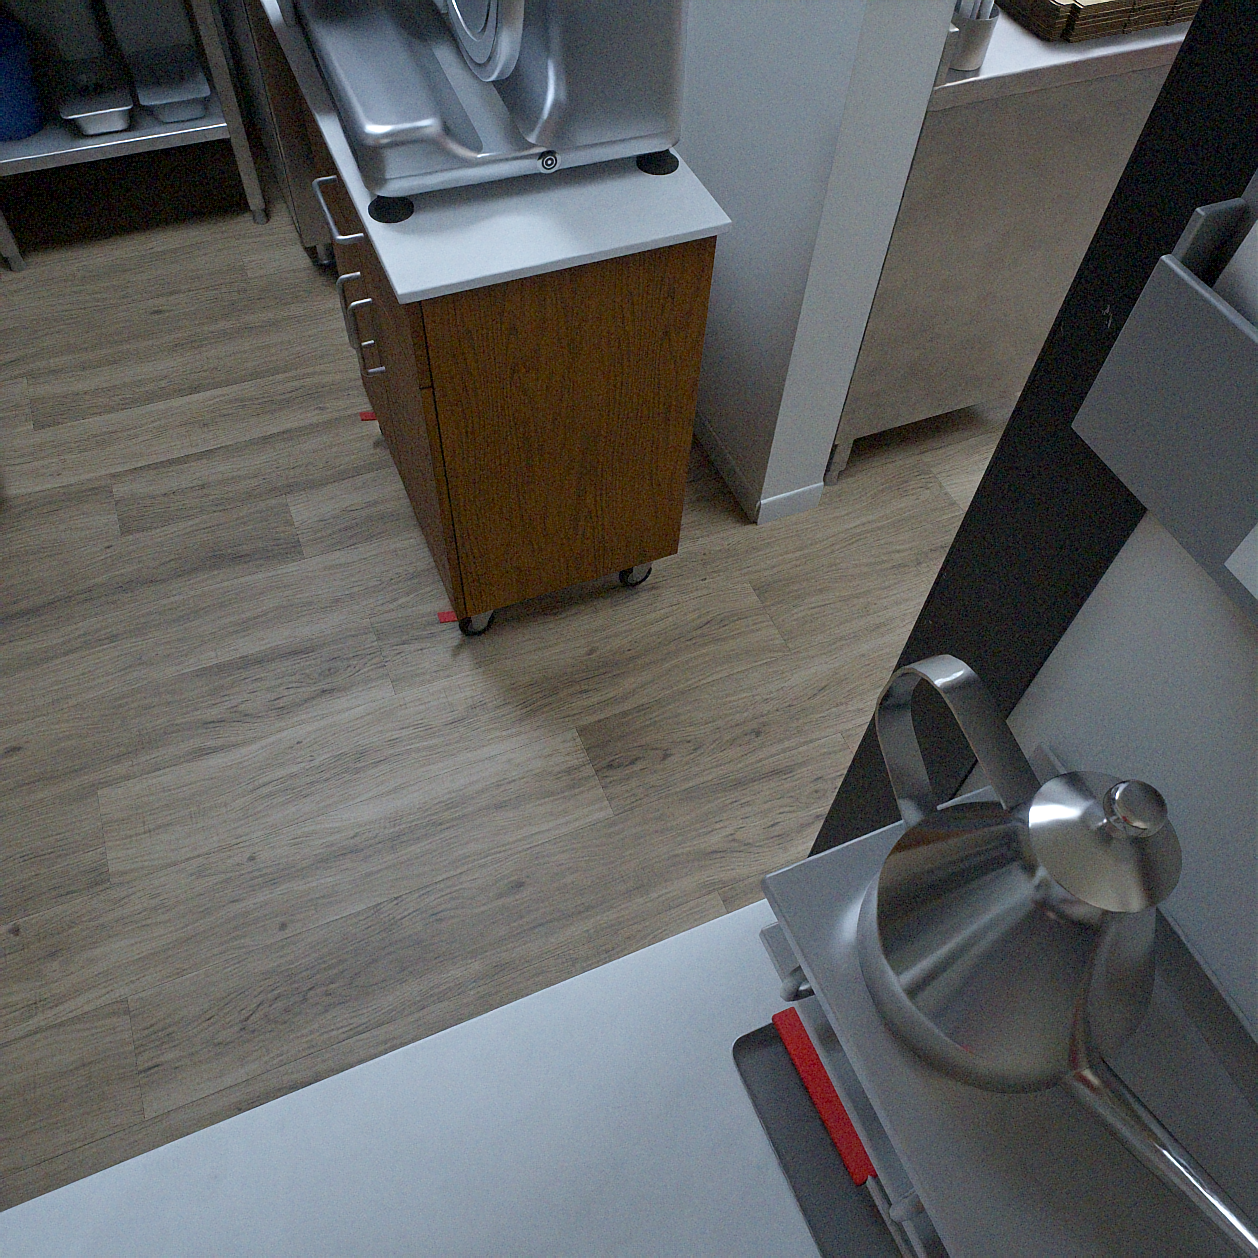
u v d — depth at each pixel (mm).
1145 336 304
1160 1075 397
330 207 1802
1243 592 299
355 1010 1613
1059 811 323
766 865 1780
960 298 1960
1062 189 1839
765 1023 754
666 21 1299
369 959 1659
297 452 2295
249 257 2688
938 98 1569
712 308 2109
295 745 1875
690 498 2265
